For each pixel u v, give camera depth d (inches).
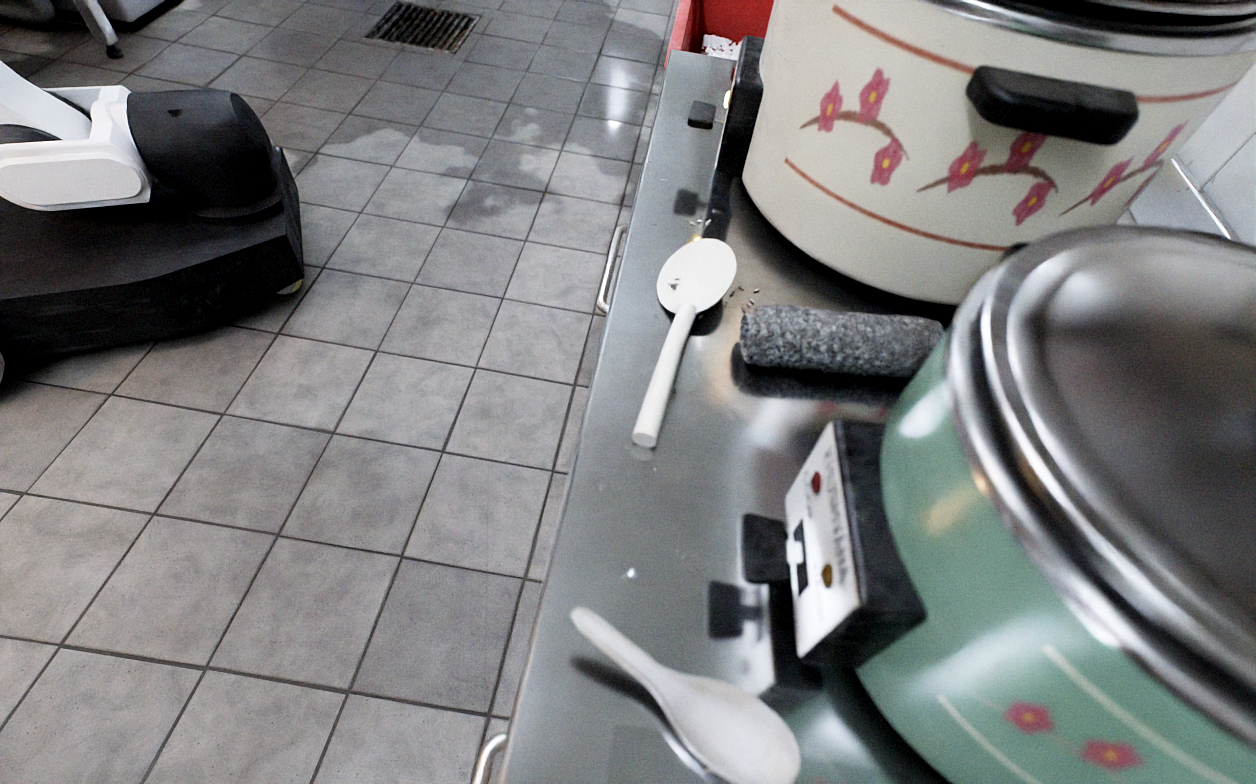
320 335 48.71
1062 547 7.90
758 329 18.50
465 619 36.92
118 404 43.28
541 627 13.97
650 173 25.03
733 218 23.79
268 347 47.57
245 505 39.81
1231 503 7.74
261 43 74.35
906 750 13.21
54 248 42.30
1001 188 17.26
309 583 37.26
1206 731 7.36
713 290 20.53
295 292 51.20
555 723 12.84
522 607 37.70
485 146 66.49
